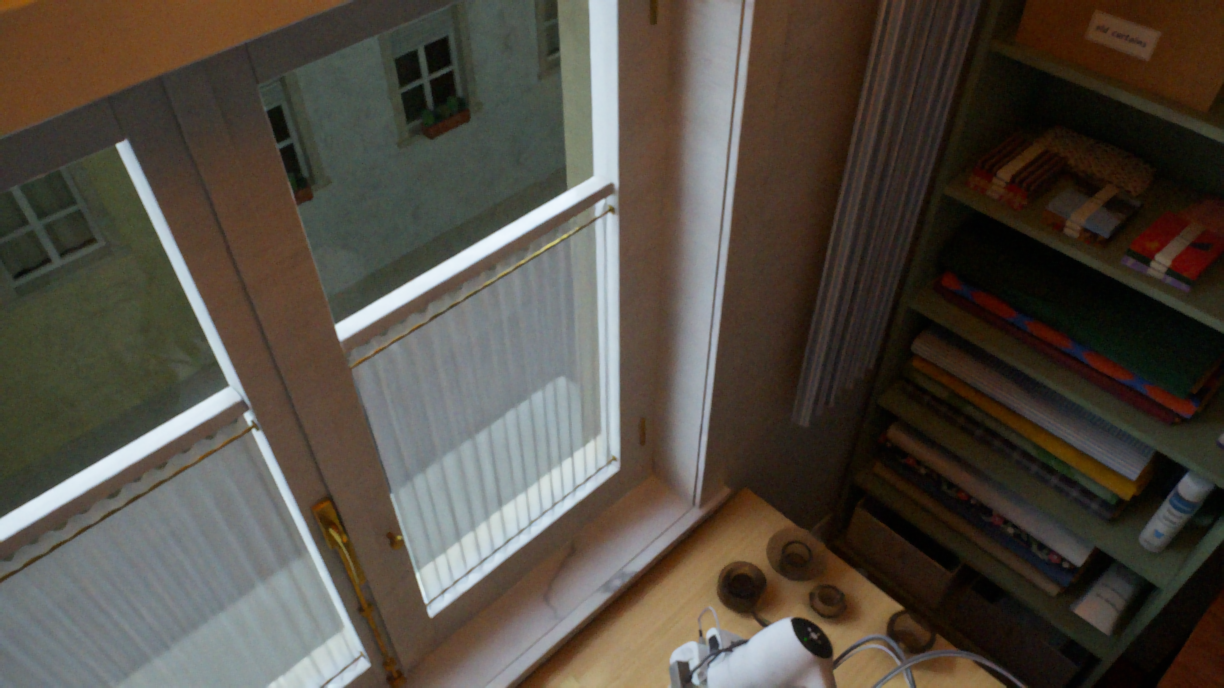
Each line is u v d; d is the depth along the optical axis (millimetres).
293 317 1039
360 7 902
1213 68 1430
